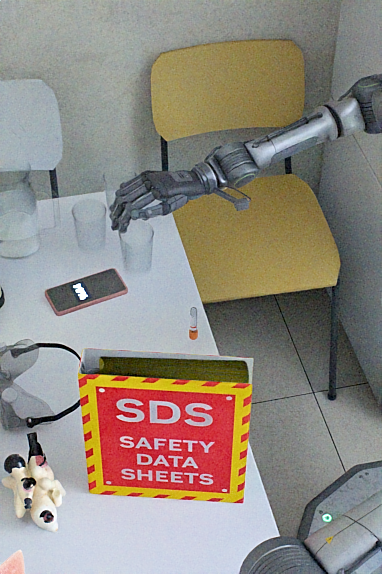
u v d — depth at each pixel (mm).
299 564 1343
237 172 2125
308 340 3050
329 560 1350
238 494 1786
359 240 2783
